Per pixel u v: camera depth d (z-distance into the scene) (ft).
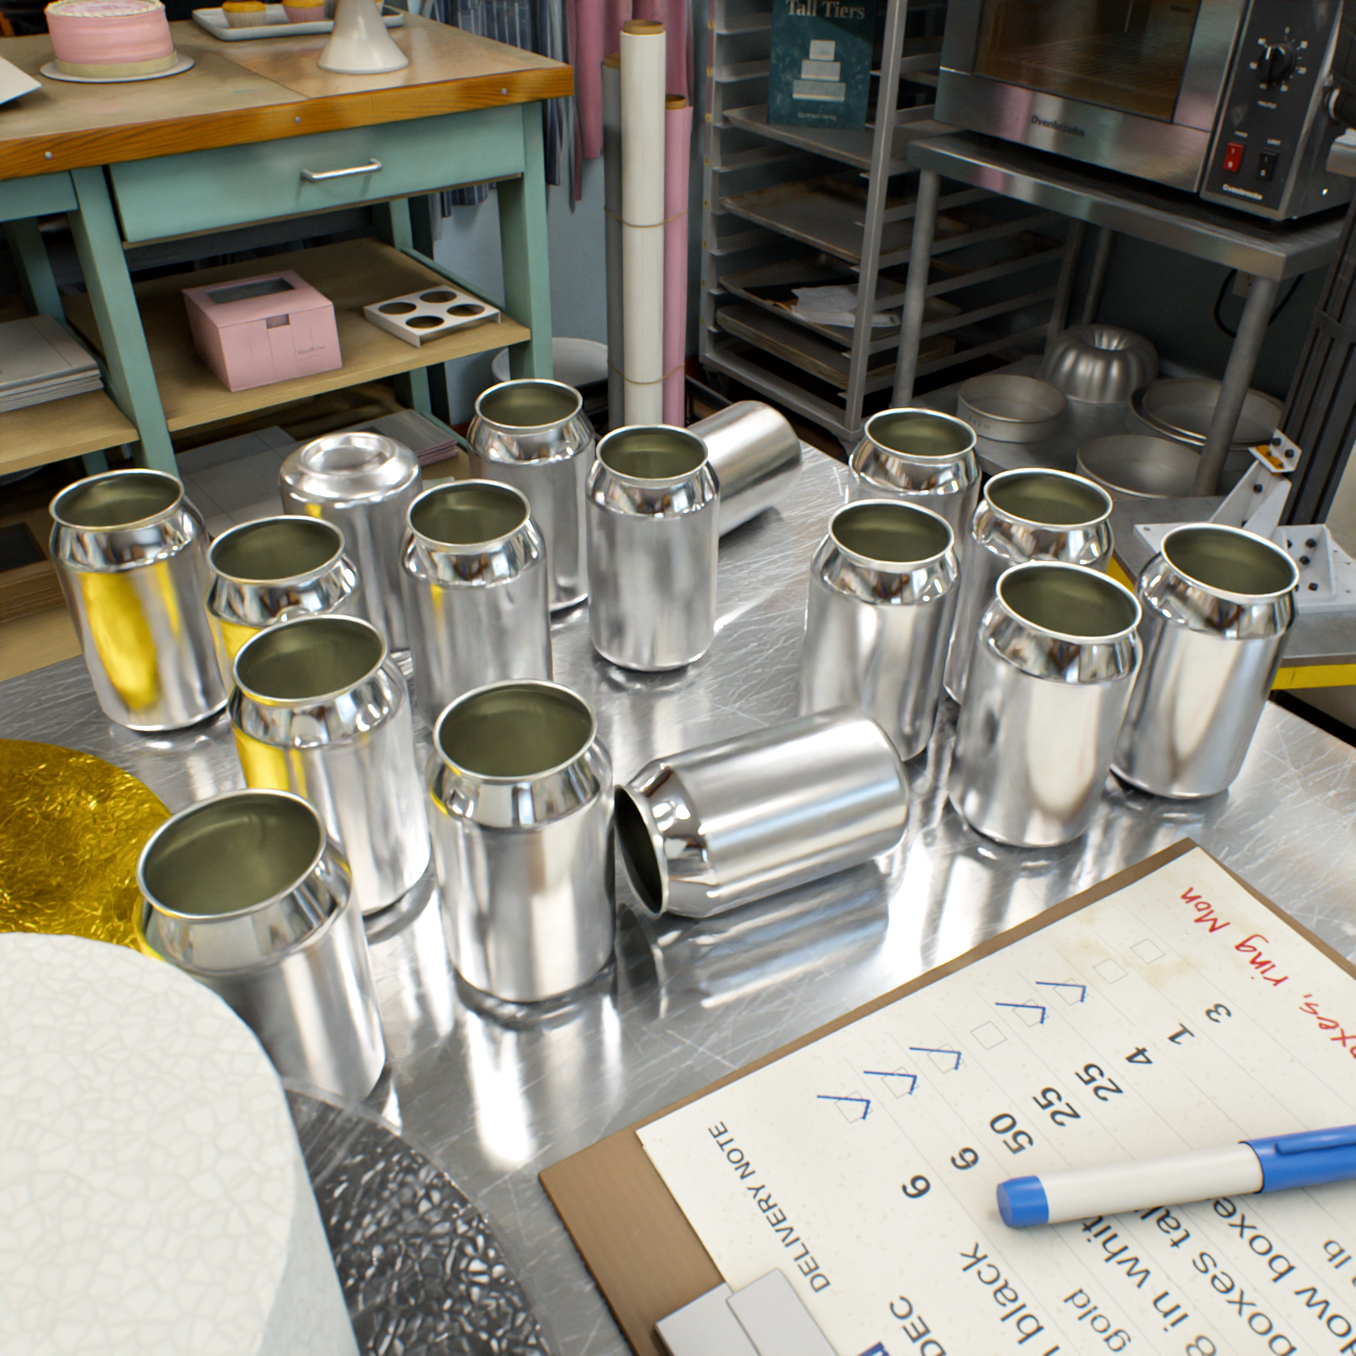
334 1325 0.825
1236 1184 1.323
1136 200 6.395
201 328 6.144
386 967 1.602
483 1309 1.009
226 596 1.662
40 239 6.561
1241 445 7.578
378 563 1.936
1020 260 8.829
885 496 1.995
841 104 8.389
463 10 7.282
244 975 1.203
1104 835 1.819
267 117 5.255
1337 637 4.697
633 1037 1.522
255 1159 0.756
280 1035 1.267
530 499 2.079
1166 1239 1.313
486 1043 1.512
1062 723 1.625
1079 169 6.845
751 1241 1.304
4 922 1.598
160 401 5.724
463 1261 1.040
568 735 1.542
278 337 6.043
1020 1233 1.316
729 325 9.229
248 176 5.420
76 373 5.968
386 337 6.636
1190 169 6.029
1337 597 4.859
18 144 4.756
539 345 6.831
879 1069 1.475
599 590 2.033
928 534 1.862
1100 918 1.671
